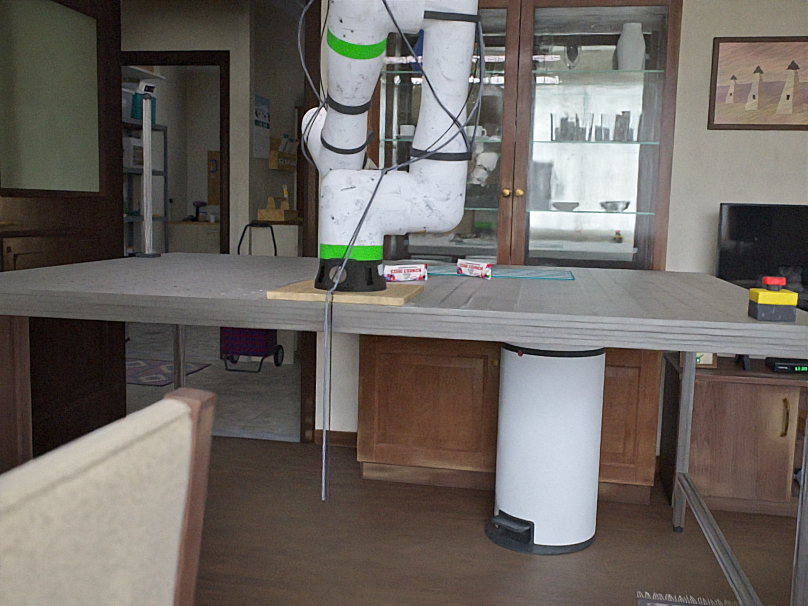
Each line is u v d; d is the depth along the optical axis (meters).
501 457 2.671
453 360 3.073
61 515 0.537
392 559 2.492
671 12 2.845
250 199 5.438
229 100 5.345
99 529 0.586
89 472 0.573
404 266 2.067
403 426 3.133
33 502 0.513
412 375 3.104
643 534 2.738
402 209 1.654
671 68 2.866
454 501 2.999
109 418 3.720
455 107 1.630
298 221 5.389
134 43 5.432
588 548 2.612
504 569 2.444
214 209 8.913
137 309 1.653
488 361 3.042
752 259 3.019
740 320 1.481
